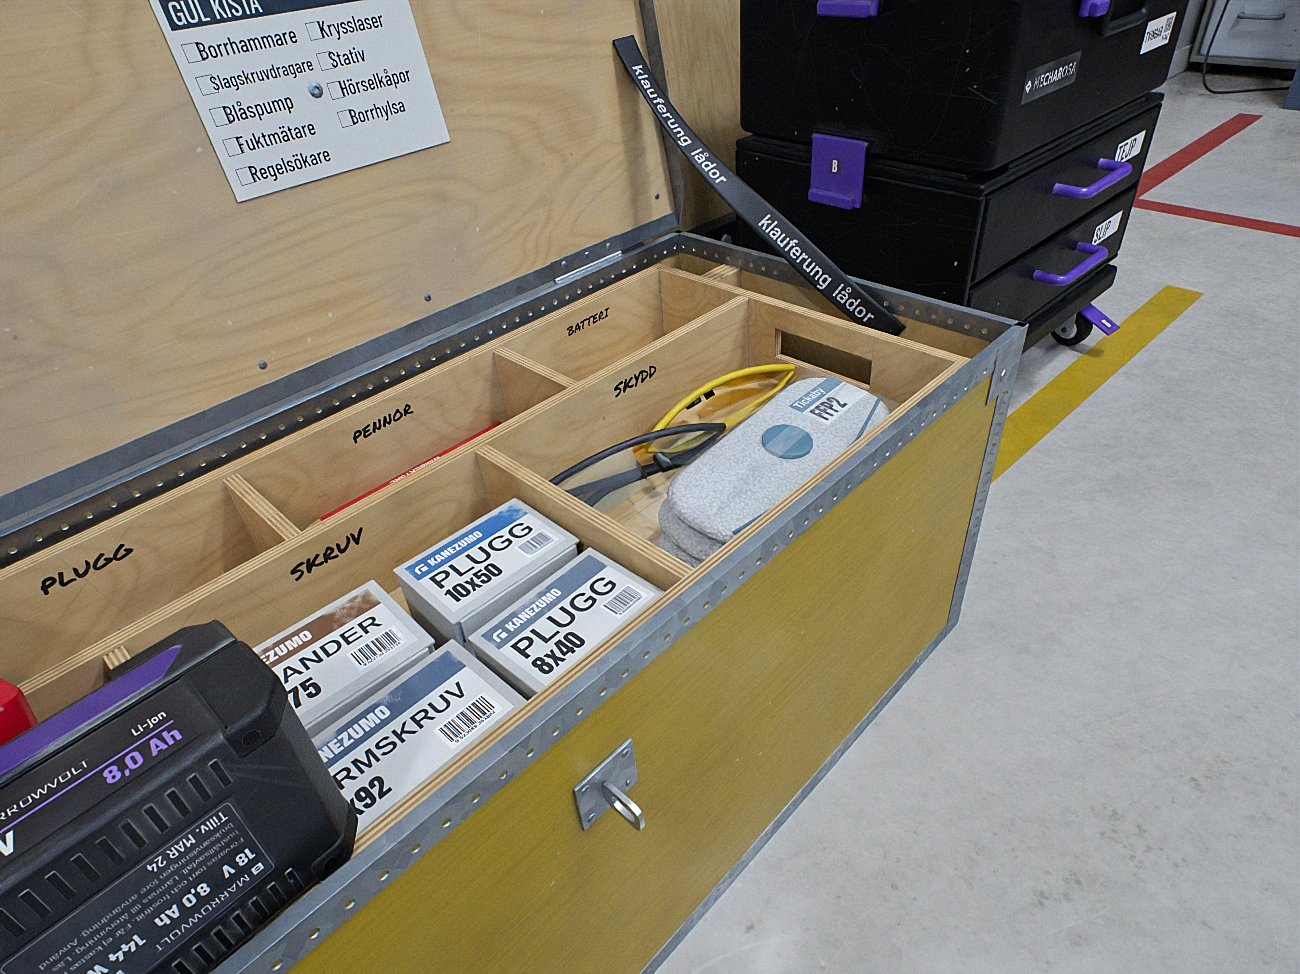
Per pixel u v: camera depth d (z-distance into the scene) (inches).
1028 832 21.44
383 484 21.72
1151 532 30.29
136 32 16.22
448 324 22.62
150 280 17.42
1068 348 41.66
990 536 30.73
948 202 28.37
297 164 18.86
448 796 10.97
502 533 17.17
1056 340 42.02
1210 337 41.53
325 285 20.02
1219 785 22.12
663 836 16.65
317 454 20.18
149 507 17.80
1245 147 65.48
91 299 16.78
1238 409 36.25
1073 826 21.49
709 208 39.92
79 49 15.67
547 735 12.05
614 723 13.40
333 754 12.83
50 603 17.03
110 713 9.41
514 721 12.54
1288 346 40.28
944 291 30.12
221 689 9.43
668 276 26.41
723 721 16.58
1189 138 68.42
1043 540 30.35
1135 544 29.84
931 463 19.53
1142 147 35.78
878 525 18.59
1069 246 34.61
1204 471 32.93
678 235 27.51
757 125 32.88
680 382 23.55
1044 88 27.27
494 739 12.30
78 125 15.94
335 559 17.25
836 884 20.71
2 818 8.29
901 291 22.63
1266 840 20.83
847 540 17.60
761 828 21.00
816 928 19.89
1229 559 28.89
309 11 18.25
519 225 23.45
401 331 21.69
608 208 25.55
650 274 26.36
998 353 19.79
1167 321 43.17
